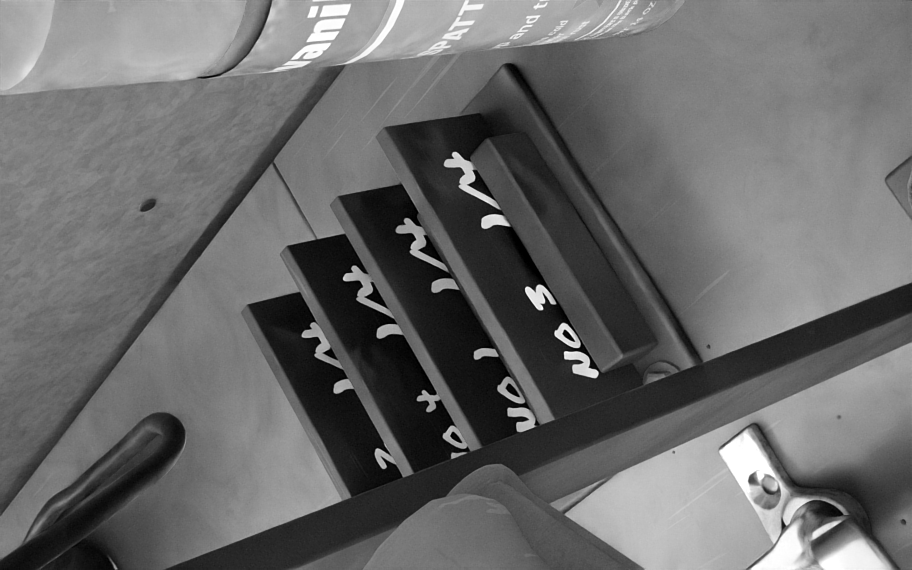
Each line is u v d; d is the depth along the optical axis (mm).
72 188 664
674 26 495
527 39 453
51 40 322
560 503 558
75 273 740
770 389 233
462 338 534
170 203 729
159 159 684
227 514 713
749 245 490
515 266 515
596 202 525
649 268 519
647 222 516
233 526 712
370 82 598
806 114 467
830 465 483
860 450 474
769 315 489
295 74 682
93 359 850
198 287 699
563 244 513
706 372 205
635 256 522
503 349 496
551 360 499
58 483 816
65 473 809
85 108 611
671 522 531
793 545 476
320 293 559
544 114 537
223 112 677
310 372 584
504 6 424
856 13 450
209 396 707
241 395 690
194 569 144
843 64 456
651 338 512
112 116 628
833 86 460
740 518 510
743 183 487
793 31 466
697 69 492
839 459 480
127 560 781
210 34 352
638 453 215
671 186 507
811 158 469
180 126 667
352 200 542
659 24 498
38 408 870
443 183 518
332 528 155
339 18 379
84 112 613
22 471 950
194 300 703
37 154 622
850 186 461
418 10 399
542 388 489
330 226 629
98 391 773
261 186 655
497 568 56
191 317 707
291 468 674
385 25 394
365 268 580
